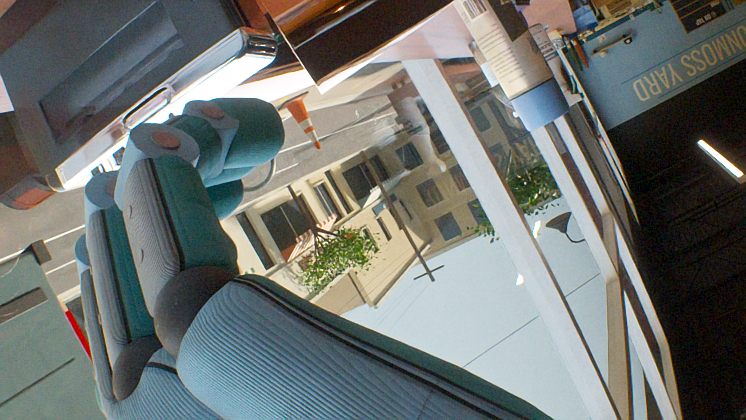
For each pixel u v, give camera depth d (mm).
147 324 94
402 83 11965
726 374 4413
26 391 3713
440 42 1138
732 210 7727
